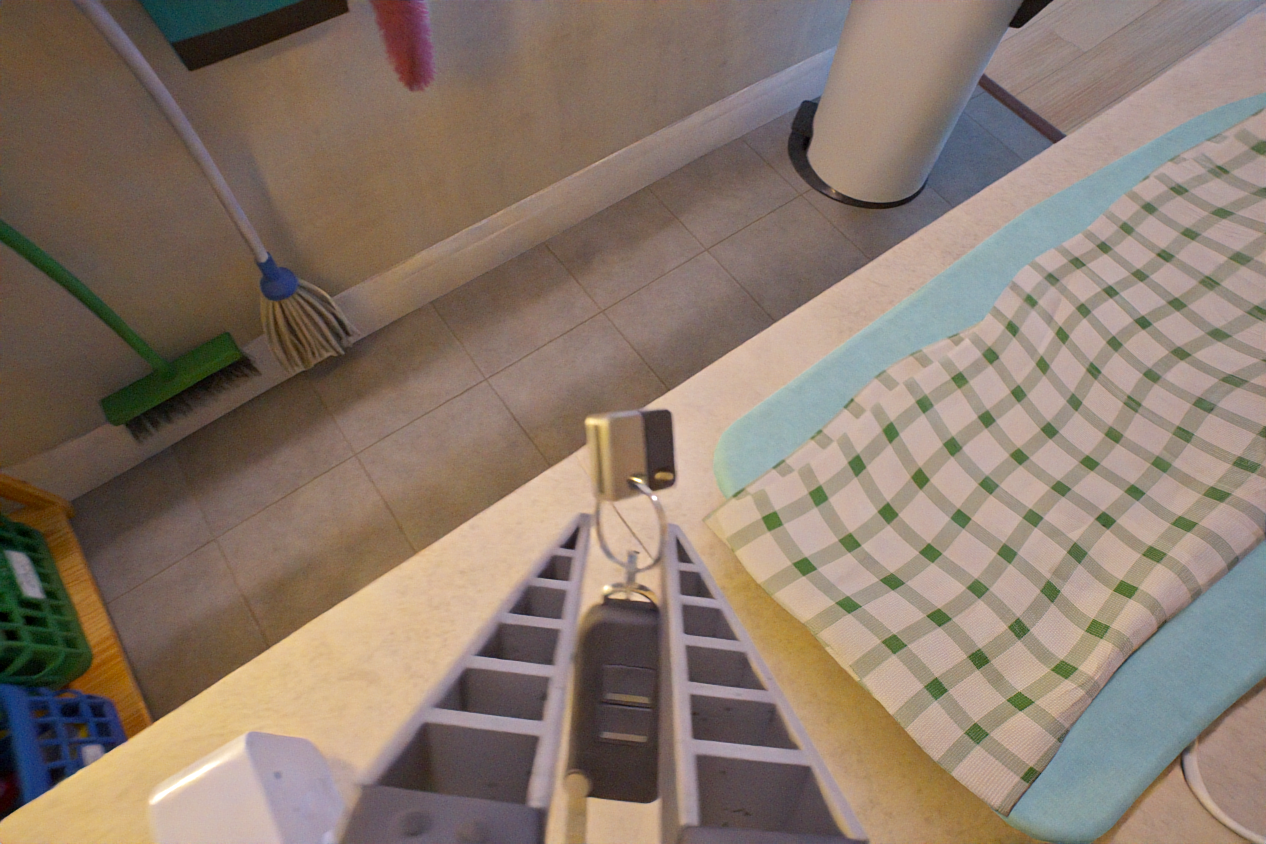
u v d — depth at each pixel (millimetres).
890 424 466
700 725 145
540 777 117
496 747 128
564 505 526
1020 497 448
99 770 439
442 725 126
